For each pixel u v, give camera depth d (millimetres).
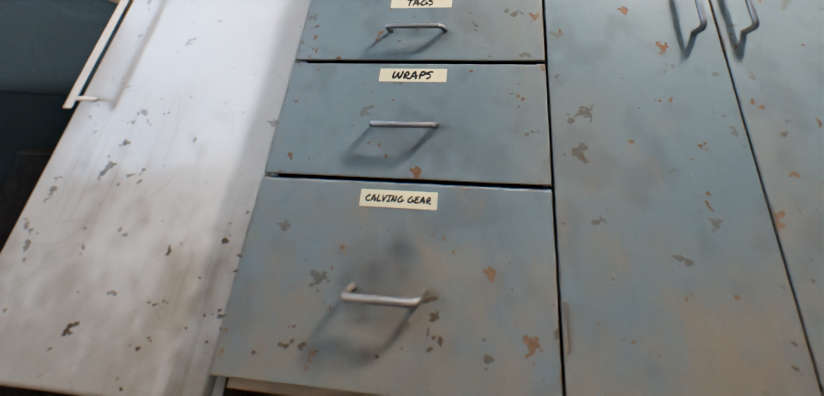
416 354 417
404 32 607
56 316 518
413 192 494
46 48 1135
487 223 468
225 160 592
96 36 1270
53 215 583
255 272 473
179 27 723
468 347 415
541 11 596
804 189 446
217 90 650
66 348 499
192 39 706
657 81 524
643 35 558
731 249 428
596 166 484
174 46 704
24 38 1084
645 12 574
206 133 616
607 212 459
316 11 647
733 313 402
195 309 502
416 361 415
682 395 378
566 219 460
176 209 566
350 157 526
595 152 492
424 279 449
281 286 463
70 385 480
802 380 373
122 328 502
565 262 440
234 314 455
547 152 498
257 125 612
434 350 417
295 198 509
